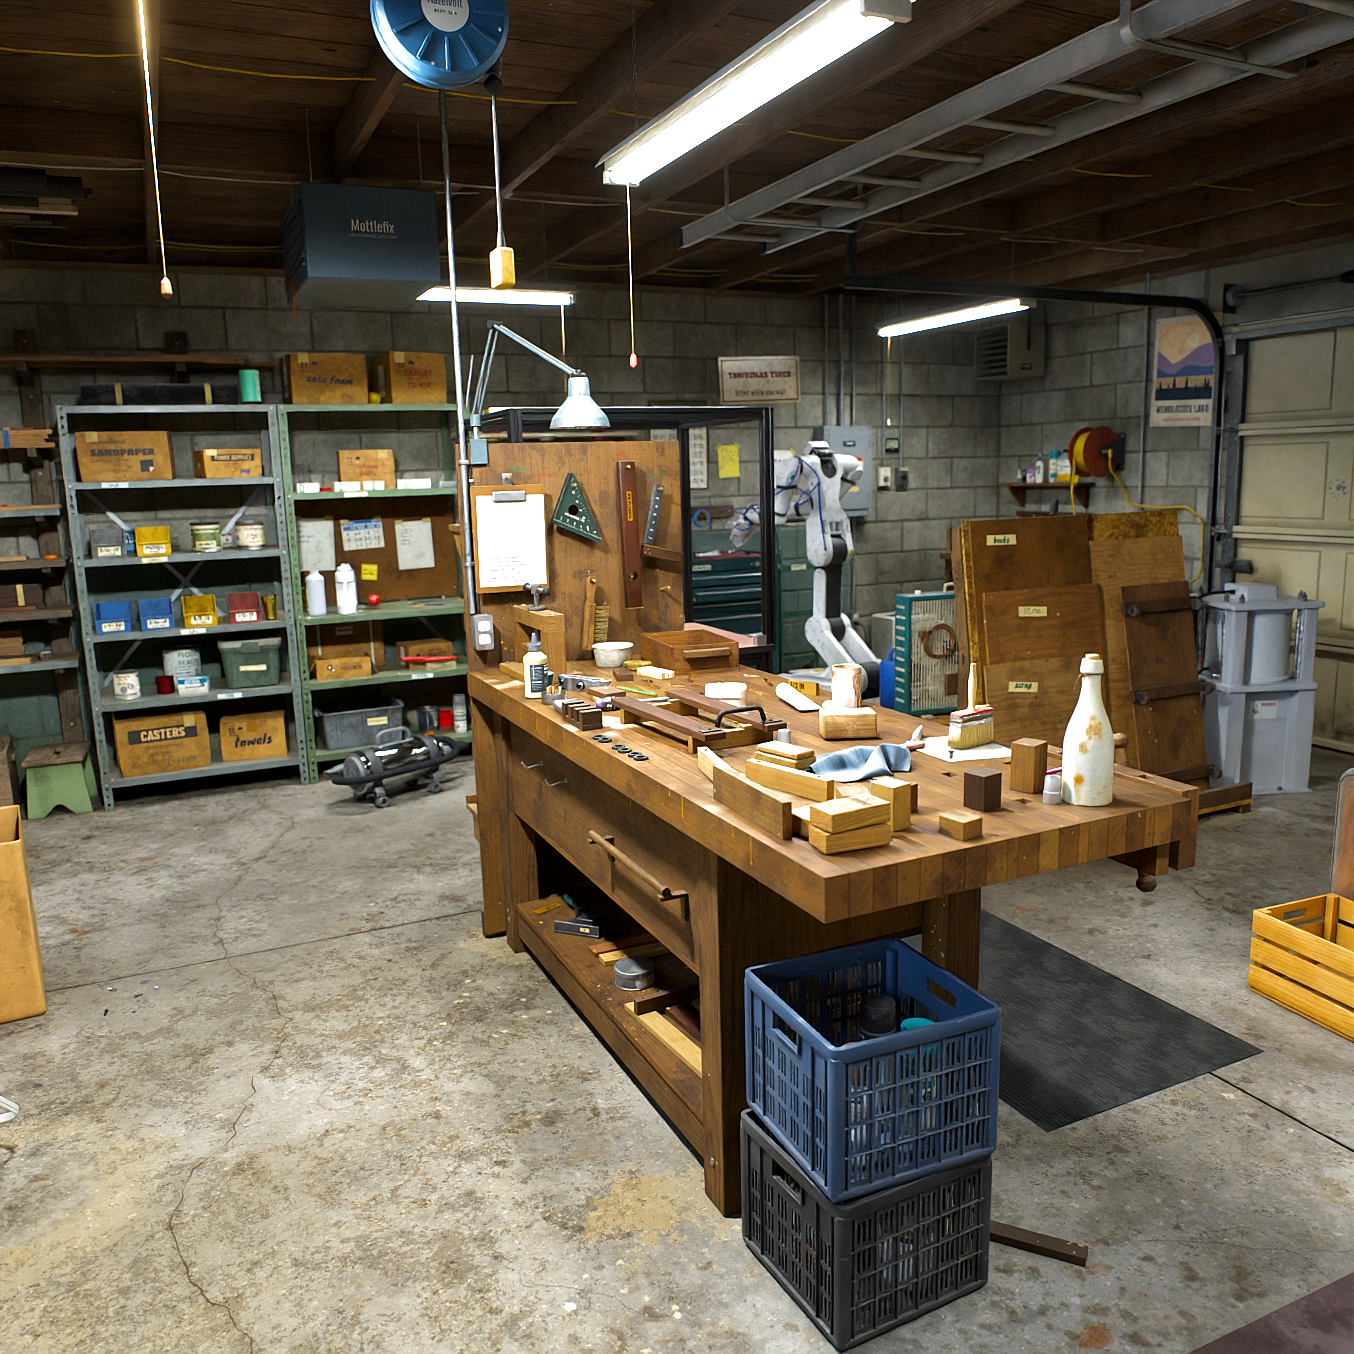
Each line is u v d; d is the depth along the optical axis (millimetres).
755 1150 2017
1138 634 4538
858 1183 1786
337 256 3573
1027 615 4343
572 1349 1848
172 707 5380
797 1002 2062
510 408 3500
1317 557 5474
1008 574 4316
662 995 2660
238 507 5516
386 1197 2261
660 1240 2113
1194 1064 2665
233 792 5310
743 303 6530
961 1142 1855
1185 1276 1967
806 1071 1824
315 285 3696
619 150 2796
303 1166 2370
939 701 5061
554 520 3364
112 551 4909
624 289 6208
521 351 6008
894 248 5877
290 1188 2296
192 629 5083
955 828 1723
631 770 2210
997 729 4270
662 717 2411
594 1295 1972
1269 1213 2124
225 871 4219
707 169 3898
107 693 5249
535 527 3342
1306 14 2486
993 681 4260
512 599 3386
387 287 3784
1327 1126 2397
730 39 3067
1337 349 5267
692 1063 2413
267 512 5578
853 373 6884
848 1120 1750
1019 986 3105
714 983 2098
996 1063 1850
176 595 5446
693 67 3276
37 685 5250
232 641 5201
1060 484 6819
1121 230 5255
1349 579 5334
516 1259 2070
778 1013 1888
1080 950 3326
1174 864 1965
